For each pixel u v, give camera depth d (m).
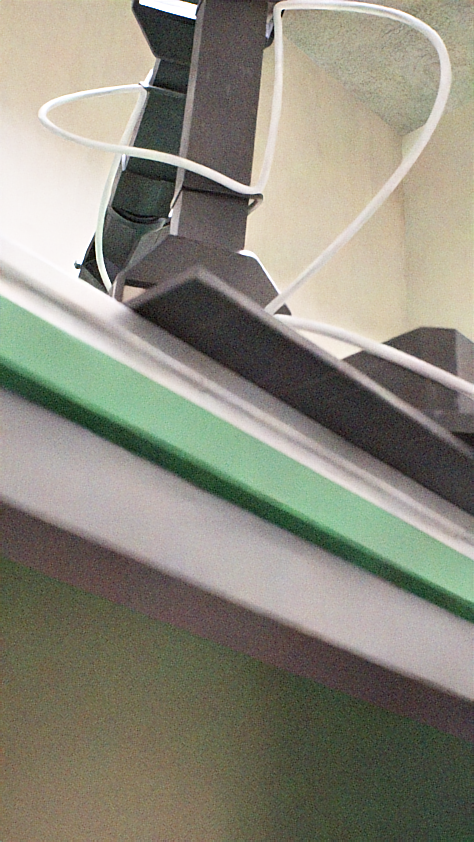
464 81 2.663
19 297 0.412
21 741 0.766
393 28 2.543
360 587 0.501
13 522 0.394
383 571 0.511
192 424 0.439
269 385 0.495
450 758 0.761
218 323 0.458
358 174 2.627
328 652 0.488
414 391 0.553
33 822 0.981
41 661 0.629
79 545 0.407
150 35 0.900
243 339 0.467
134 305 0.453
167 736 0.741
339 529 0.485
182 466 0.438
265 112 2.433
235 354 0.476
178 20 0.893
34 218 1.875
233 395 0.481
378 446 0.534
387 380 0.566
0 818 0.974
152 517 0.425
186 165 0.746
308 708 0.680
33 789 0.879
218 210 0.755
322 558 0.488
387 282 2.581
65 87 2.016
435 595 0.532
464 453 0.537
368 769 0.791
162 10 0.890
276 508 0.464
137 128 0.961
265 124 2.420
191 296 0.444
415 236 2.674
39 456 0.396
